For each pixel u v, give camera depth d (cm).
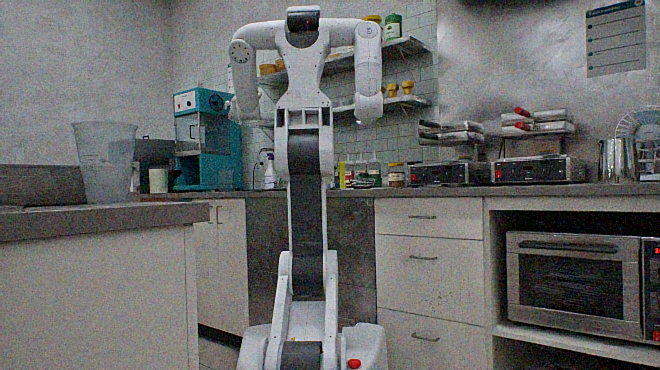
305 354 115.9
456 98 221.1
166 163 325.5
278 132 140.5
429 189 155.6
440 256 155.7
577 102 186.6
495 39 207.9
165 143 325.1
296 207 143.6
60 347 48.6
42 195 65.4
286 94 144.0
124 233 54.7
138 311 56.0
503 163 163.1
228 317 236.3
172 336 59.8
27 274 46.2
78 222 49.4
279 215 208.5
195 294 63.1
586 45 183.8
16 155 293.4
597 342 132.1
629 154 121.3
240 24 328.8
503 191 139.1
